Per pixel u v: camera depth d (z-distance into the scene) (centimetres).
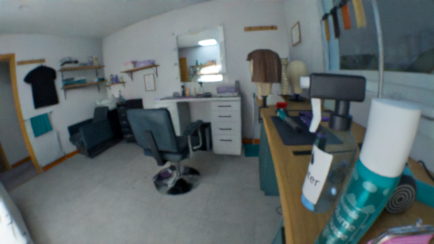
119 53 265.8
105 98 301.3
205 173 170.9
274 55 74.9
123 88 286.1
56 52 173.8
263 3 171.3
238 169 172.4
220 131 201.2
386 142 5.6
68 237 68.5
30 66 129.7
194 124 138.0
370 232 9.1
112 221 98.4
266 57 75.1
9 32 75.2
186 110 242.6
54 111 184.1
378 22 18.8
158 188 145.0
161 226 99.3
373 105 7.0
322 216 15.9
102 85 290.7
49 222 74.3
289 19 154.4
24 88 124.8
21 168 145.9
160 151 133.1
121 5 160.6
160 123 107.0
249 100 220.4
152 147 121.1
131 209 115.4
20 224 42.9
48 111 172.4
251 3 176.3
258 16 180.0
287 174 28.1
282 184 25.6
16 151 152.7
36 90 144.5
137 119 112.3
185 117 238.9
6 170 123.5
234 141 199.3
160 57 242.5
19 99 117.5
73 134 212.2
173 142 114.8
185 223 102.7
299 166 29.9
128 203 122.8
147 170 181.7
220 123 198.0
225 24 197.3
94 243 72.3
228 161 192.6
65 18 133.1
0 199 32.9
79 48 220.7
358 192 7.5
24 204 78.8
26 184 112.3
